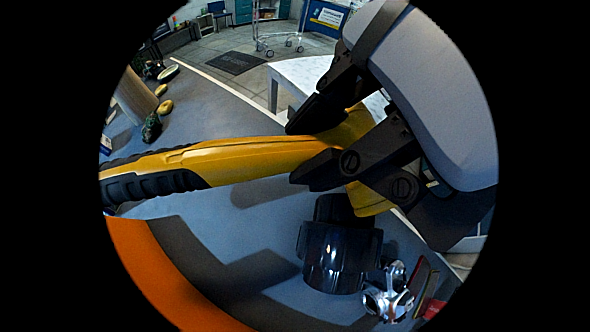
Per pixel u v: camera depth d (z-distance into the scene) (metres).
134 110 0.149
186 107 0.232
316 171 0.067
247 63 1.193
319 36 2.123
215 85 0.270
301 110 0.079
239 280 0.144
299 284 0.157
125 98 0.109
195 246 0.148
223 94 0.261
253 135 0.233
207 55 1.231
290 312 0.134
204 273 0.134
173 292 0.077
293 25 2.375
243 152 0.065
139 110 0.162
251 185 0.201
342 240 0.100
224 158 0.060
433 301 0.133
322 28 1.828
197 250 0.146
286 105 1.012
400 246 0.202
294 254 0.175
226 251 0.157
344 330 0.122
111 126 0.154
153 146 0.183
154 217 0.141
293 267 0.167
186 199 0.170
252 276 0.150
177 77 0.269
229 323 0.094
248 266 0.156
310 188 0.076
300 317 0.131
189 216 0.162
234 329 0.087
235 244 0.164
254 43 1.486
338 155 0.057
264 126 0.244
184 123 0.217
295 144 0.078
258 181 0.206
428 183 0.909
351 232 0.102
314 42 1.831
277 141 0.075
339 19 1.487
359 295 0.157
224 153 0.061
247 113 0.250
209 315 0.086
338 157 0.056
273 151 0.071
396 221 0.221
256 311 0.126
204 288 0.123
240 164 0.063
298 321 0.127
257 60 1.243
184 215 0.160
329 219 0.126
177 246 0.138
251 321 0.115
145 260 0.076
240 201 0.189
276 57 1.334
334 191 0.222
